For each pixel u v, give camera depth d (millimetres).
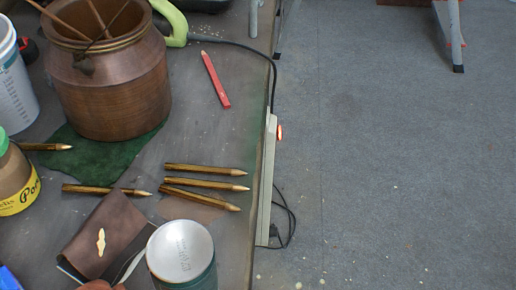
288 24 2086
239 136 715
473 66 2217
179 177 644
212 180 655
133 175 660
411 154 1833
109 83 608
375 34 2394
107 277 549
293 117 1972
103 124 660
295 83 2124
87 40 644
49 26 605
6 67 633
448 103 2038
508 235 1585
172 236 396
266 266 1501
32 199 618
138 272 559
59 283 549
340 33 2398
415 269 1497
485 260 1520
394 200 1682
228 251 580
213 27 915
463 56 2271
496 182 1741
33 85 792
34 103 722
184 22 842
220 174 655
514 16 2517
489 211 1651
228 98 773
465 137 1898
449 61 2243
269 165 998
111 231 553
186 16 941
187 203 628
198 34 858
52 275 555
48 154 679
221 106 760
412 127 1936
